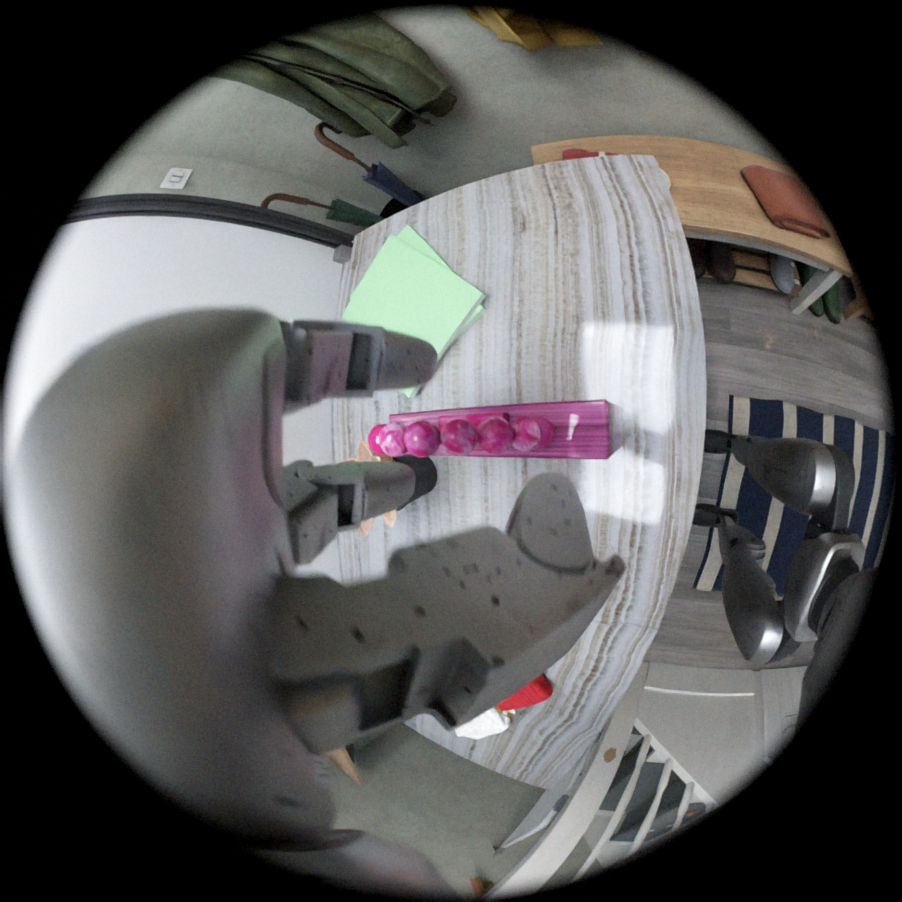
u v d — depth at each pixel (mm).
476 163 642
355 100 261
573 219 272
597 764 455
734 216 270
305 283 472
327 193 739
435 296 379
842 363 293
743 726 298
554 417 207
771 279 412
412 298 402
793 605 143
